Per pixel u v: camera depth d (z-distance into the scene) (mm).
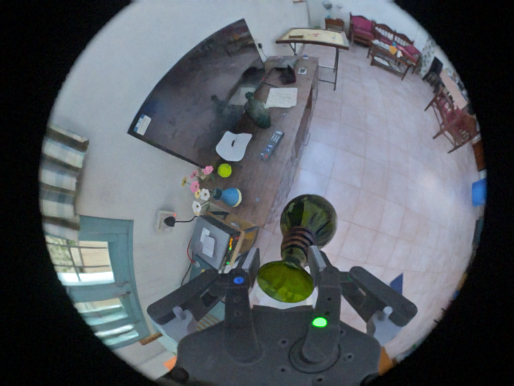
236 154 603
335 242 880
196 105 351
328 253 877
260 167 591
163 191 494
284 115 610
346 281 54
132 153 305
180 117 317
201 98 355
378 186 840
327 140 1057
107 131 178
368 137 933
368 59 1028
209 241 618
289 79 623
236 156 601
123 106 199
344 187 944
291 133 580
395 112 835
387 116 875
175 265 636
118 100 169
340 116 1055
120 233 289
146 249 424
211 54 279
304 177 1061
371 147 912
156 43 151
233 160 582
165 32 139
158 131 268
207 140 466
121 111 201
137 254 367
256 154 610
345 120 1032
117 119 199
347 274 61
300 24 957
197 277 64
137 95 230
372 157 897
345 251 835
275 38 728
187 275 766
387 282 588
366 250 771
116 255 251
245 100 579
